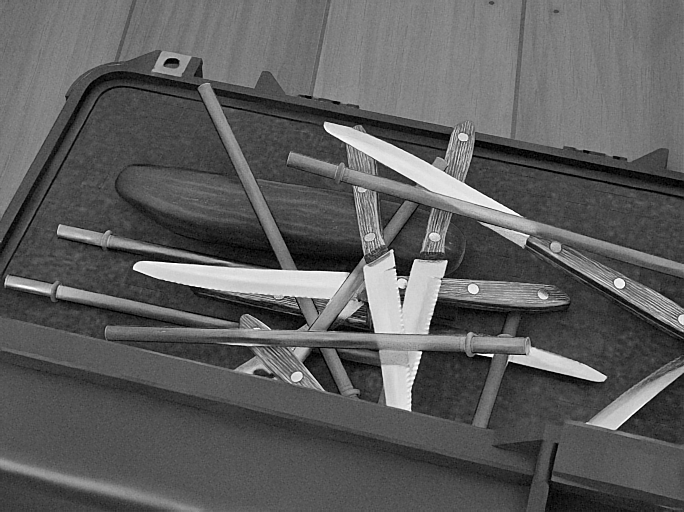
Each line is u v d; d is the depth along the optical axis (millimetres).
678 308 904
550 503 490
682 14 1251
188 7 1266
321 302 917
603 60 1222
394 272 872
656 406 883
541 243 907
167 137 1014
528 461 484
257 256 953
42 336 514
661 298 905
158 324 924
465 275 942
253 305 924
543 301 913
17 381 522
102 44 1243
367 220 898
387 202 929
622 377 895
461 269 944
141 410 514
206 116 1024
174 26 1253
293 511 497
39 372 522
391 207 925
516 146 994
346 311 910
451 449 487
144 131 1017
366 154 919
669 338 911
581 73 1214
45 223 972
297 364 849
